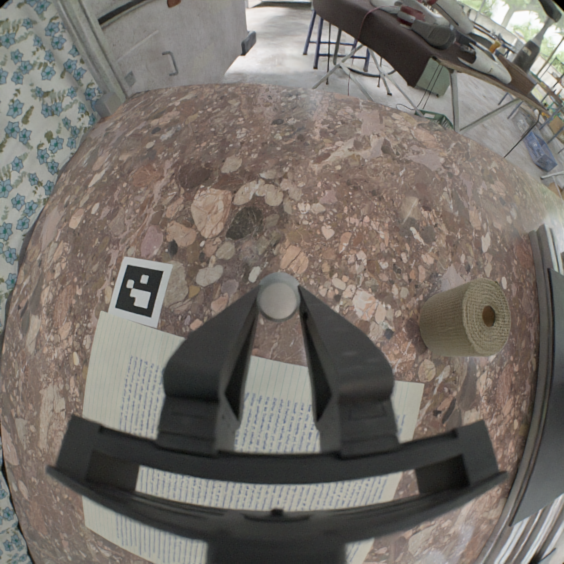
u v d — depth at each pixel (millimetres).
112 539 147
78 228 252
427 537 155
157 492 176
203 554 154
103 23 226
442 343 190
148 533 158
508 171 295
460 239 252
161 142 286
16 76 107
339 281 236
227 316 98
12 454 161
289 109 303
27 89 139
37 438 177
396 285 236
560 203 291
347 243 247
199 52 668
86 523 149
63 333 217
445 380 210
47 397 195
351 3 536
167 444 55
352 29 639
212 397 65
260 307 106
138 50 378
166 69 528
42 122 199
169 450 57
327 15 734
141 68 429
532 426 180
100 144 294
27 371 201
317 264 240
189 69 668
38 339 213
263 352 219
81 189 269
